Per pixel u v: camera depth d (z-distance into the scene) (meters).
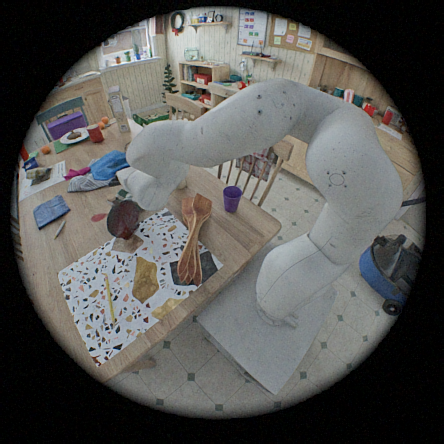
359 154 0.146
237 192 0.694
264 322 0.566
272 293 0.305
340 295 1.208
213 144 0.255
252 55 1.794
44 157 0.974
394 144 1.122
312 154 0.184
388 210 0.164
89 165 0.900
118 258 0.569
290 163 1.924
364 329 1.042
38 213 0.665
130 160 0.349
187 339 1.029
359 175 0.152
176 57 2.833
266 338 0.535
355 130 0.157
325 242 0.260
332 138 0.163
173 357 0.961
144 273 0.540
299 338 0.532
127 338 0.422
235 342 0.527
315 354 0.970
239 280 0.659
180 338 1.031
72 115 1.199
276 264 0.276
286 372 0.470
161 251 0.591
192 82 2.581
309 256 0.263
